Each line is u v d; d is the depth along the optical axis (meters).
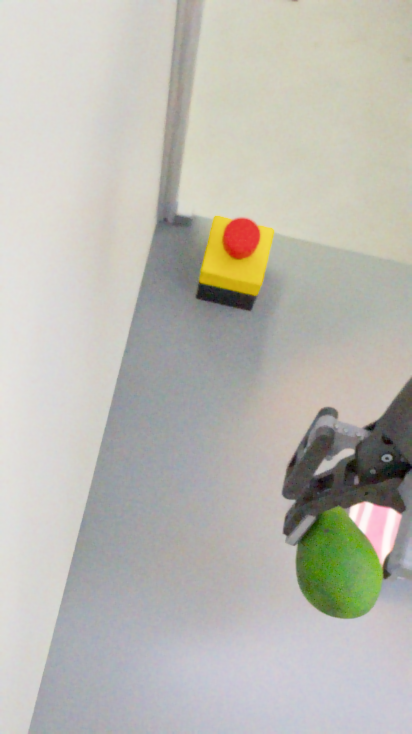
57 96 0.281
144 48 0.455
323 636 0.773
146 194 0.657
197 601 0.775
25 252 0.289
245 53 1.603
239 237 0.732
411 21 1.615
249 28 1.609
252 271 0.755
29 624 0.566
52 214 0.318
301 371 0.801
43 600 0.618
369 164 1.580
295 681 0.768
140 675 0.767
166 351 0.802
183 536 0.782
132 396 0.797
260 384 0.799
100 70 0.345
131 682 0.767
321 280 0.811
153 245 0.814
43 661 0.742
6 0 0.203
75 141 0.329
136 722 0.763
